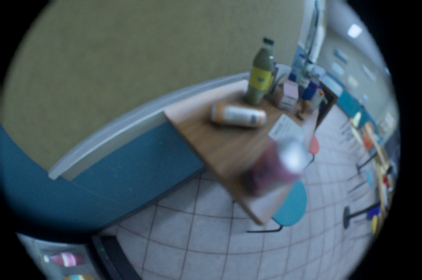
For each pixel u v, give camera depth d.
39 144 0.091
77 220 0.331
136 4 0.086
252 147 0.252
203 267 0.513
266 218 0.158
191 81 0.302
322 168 0.925
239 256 0.552
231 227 0.709
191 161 0.715
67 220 0.267
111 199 0.445
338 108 2.213
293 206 0.396
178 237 0.667
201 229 0.709
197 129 0.283
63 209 0.228
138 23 0.121
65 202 0.230
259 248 0.569
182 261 0.544
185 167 0.721
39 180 0.109
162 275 0.447
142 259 0.517
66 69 0.086
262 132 0.280
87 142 0.199
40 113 0.075
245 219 0.738
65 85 0.101
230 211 0.788
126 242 0.586
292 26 0.314
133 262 0.482
